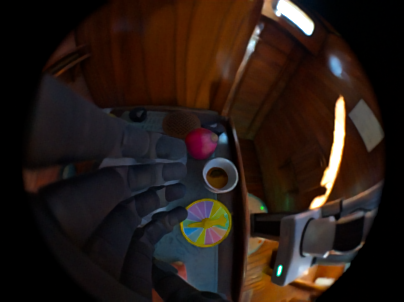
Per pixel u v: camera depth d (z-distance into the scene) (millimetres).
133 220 51
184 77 259
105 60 129
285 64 551
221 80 268
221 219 187
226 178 222
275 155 1057
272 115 1107
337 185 276
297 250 136
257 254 738
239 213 207
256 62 649
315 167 494
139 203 68
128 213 51
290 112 804
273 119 1094
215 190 177
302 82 543
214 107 368
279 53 479
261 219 662
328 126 380
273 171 1064
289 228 202
